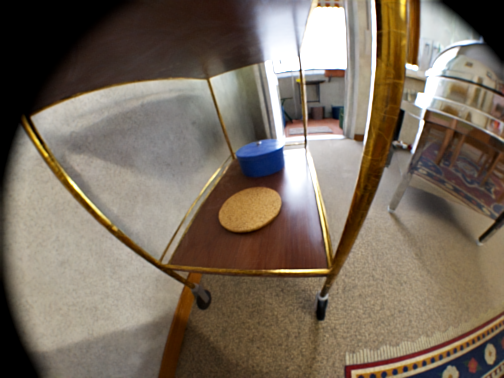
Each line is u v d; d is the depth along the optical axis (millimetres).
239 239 337
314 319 397
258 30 142
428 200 630
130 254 274
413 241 495
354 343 329
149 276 325
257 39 180
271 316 423
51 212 92
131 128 241
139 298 281
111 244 224
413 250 470
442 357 209
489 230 310
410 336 293
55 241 100
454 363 178
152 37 68
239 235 345
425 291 361
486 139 164
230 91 781
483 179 250
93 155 162
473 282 303
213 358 348
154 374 245
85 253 161
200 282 534
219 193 495
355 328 356
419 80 684
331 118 2376
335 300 423
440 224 514
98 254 191
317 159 1089
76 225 144
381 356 284
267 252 302
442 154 322
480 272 309
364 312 379
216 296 489
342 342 338
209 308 460
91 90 80
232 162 684
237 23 108
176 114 390
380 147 68
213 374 314
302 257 282
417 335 287
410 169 427
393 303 372
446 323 270
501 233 351
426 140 322
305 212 362
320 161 1058
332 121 2148
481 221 448
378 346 305
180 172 458
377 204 668
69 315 102
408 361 246
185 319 423
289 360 330
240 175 562
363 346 317
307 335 370
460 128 213
